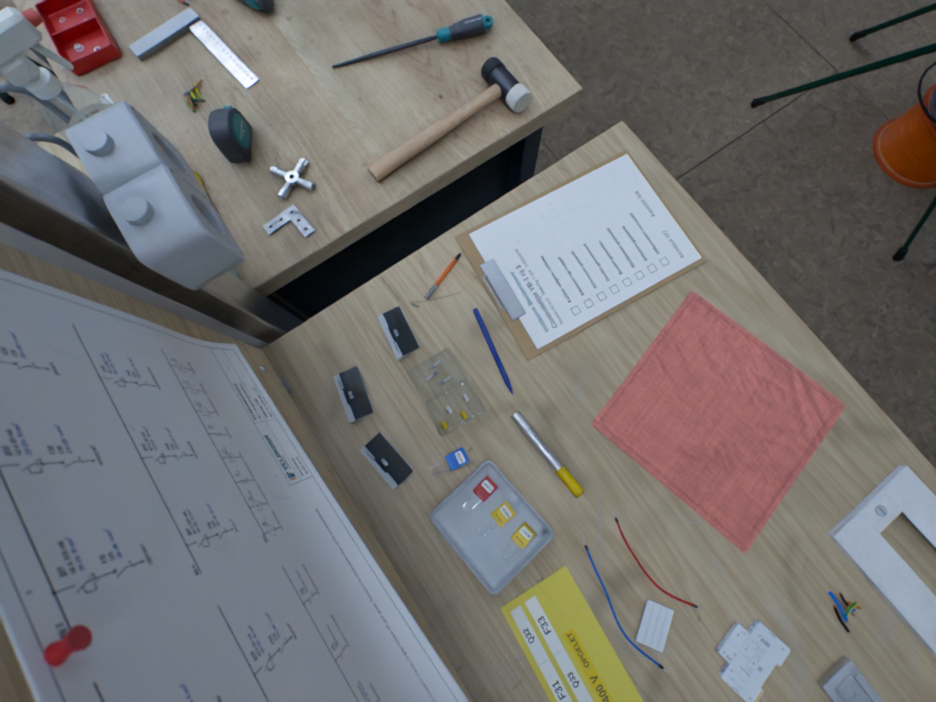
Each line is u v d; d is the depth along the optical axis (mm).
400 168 741
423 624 498
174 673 196
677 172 1722
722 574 583
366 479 605
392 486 590
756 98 1764
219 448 341
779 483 610
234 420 394
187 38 797
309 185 717
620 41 1865
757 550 590
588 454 617
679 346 654
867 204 1700
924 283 1627
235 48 793
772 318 666
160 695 185
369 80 781
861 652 564
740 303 671
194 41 796
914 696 553
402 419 625
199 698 199
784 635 567
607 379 642
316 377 637
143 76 777
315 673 279
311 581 343
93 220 348
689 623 569
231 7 815
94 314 304
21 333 237
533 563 583
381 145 751
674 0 1920
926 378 1543
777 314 668
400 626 401
